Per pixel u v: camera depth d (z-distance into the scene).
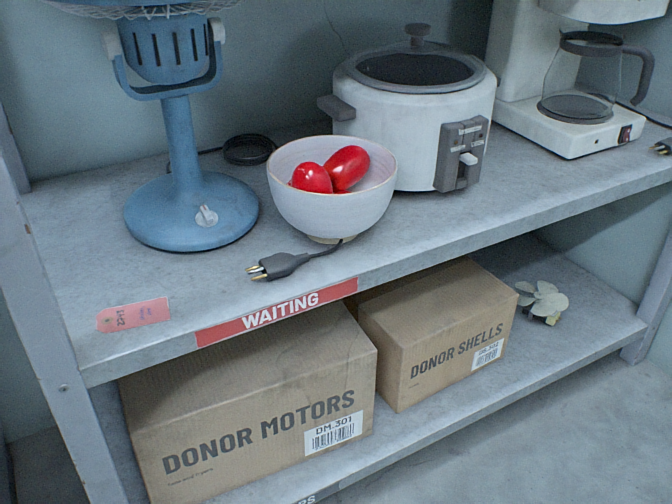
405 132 0.762
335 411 0.900
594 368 1.267
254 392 0.799
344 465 0.933
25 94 0.815
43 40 0.792
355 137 0.770
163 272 0.689
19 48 0.783
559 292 1.289
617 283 1.302
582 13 0.824
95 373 0.576
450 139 0.752
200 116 0.958
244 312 0.632
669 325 1.215
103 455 0.636
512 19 0.936
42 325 0.518
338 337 0.886
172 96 0.680
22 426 1.102
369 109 0.765
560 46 0.922
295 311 0.669
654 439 1.118
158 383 0.810
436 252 0.740
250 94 0.981
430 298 1.023
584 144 0.915
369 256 0.717
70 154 0.887
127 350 0.584
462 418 1.010
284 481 0.910
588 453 1.092
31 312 0.506
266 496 0.889
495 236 0.784
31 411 1.095
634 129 0.960
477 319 1.000
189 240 0.706
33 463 1.070
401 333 0.951
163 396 0.792
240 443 0.843
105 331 0.606
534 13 0.924
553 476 1.053
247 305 0.641
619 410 1.175
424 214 0.797
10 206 0.452
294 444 0.901
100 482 0.655
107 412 1.017
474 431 1.132
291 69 0.995
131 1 0.506
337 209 0.658
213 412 0.784
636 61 1.116
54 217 0.787
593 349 1.147
